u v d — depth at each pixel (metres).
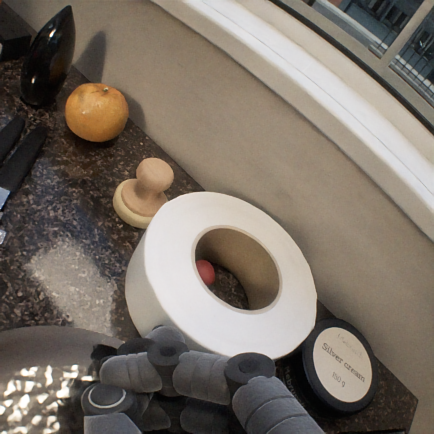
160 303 0.241
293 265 0.322
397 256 0.319
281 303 0.286
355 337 0.327
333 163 0.323
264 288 0.321
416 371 0.348
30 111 0.371
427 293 0.312
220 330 0.246
